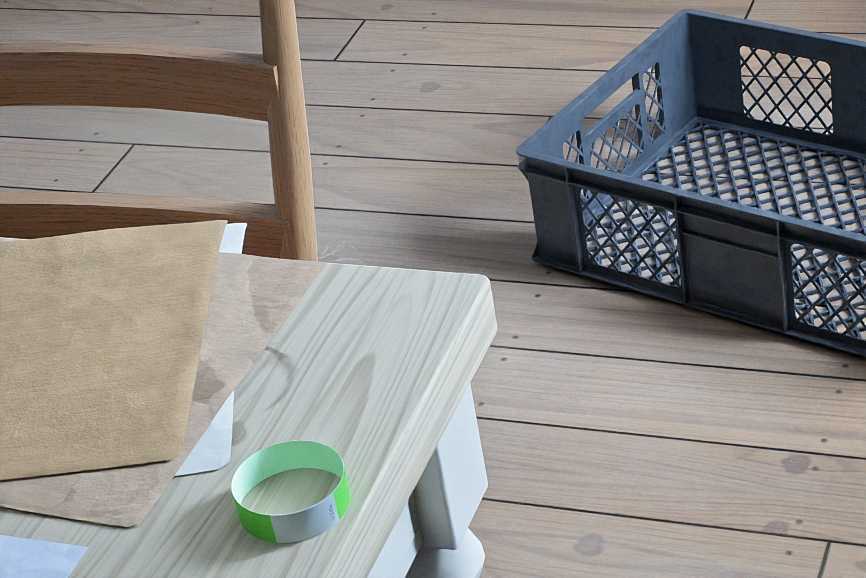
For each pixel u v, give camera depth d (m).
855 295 2.244
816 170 2.628
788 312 2.321
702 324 2.386
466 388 1.169
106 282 1.247
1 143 3.034
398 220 2.682
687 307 2.419
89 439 1.115
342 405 1.112
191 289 1.225
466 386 1.168
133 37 3.269
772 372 2.290
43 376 1.173
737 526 2.087
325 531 1.026
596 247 2.547
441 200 2.708
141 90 1.546
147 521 1.054
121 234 1.294
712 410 2.250
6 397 1.161
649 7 3.081
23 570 1.036
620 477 2.179
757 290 2.333
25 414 1.144
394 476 1.073
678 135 2.739
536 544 2.110
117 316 1.214
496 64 3.004
